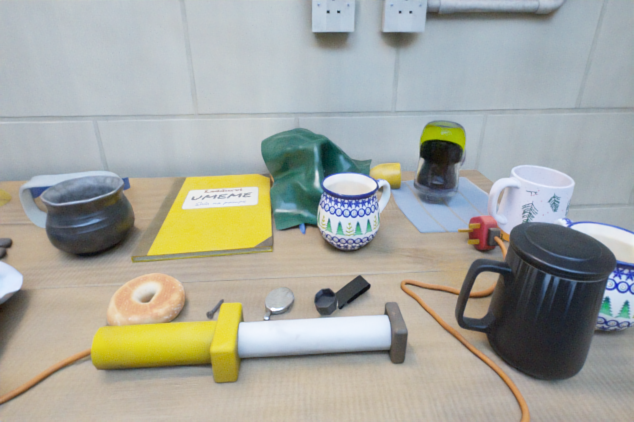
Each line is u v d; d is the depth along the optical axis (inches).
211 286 18.58
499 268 13.43
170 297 16.22
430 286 18.24
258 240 21.76
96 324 16.22
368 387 13.38
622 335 15.64
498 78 31.82
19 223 24.78
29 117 30.37
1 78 29.06
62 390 13.28
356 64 30.53
